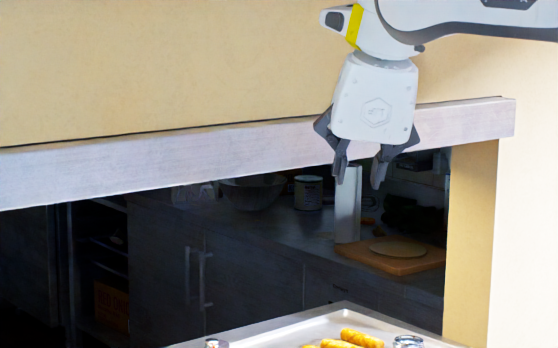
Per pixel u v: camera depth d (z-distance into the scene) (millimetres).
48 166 1256
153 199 3656
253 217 3399
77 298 4426
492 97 1861
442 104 1746
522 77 1913
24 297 4651
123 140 1324
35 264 4505
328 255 2944
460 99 1805
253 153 1466
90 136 1333
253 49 1485
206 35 1427
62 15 1277
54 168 1261
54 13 1270
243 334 2064
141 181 1349
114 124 1353
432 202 3434
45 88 1279
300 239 3121
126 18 1339
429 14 1001
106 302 4346
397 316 2727
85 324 4401
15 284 4719
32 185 1245
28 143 1276
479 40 1813
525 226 1997
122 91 1353
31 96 1268
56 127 1298
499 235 1946
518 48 1890
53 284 4428
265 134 1474
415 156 3374
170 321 3678
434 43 1737
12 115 1255
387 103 1203
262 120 1523
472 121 1775
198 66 1427
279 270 3117
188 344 2003
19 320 4939
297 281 3052
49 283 4415
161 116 1400
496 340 1997
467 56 1799
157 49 1378
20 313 5005
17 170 1229
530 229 2010
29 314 5030
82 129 1323
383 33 1147
